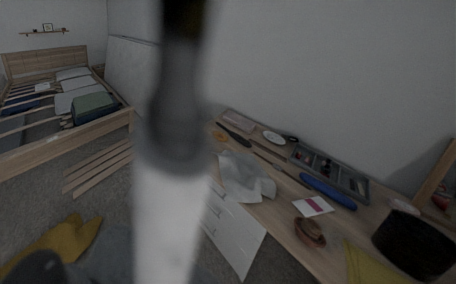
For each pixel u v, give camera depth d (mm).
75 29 2957
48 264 228
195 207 79
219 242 792
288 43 881
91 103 1536
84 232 888
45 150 1175
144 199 88
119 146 1505
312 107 840
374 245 497
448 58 533
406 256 438
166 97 70
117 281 293
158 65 69
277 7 896
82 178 1196
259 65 1022
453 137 547
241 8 1058
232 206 689
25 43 2554
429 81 566
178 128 70
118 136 1631
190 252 97
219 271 764
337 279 436
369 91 678
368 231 532
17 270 220
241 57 1111
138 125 103
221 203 741
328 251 488
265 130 1006
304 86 853
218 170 746
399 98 621
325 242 477
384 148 670
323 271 450
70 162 1341
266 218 568
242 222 659
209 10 55
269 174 726
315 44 792
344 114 749
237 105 1193
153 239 92
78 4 2871
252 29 1023
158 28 65
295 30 847
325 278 438
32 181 1187
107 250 337
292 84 895
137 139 91
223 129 1017
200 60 62
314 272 452
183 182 70
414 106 598
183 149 77
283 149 862
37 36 2626
